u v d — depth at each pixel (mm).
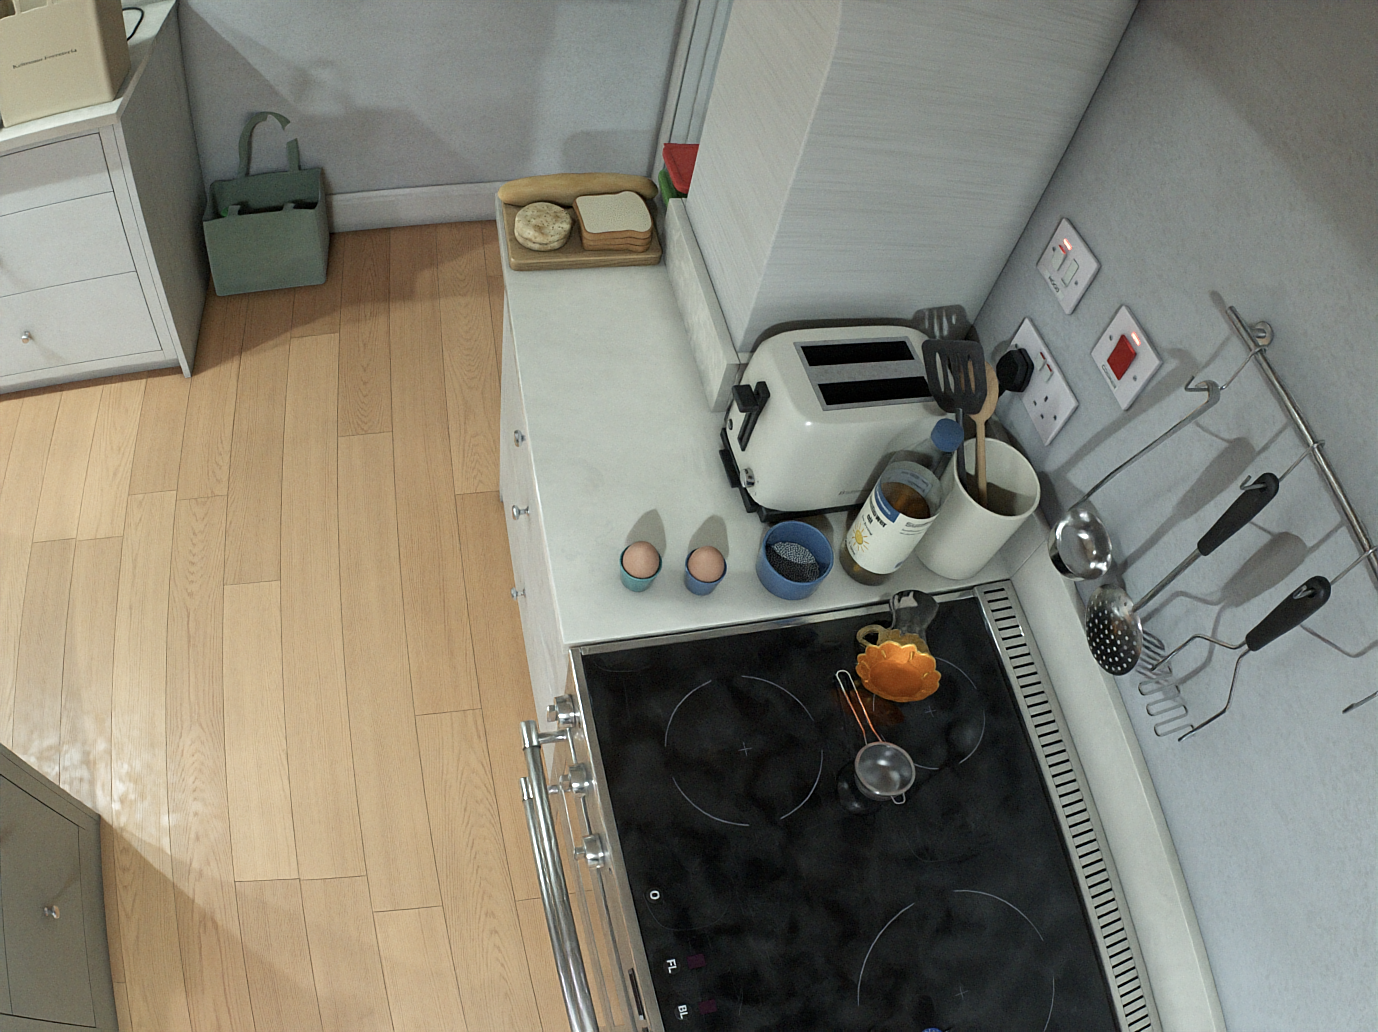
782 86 936
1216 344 799
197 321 2288
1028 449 1149
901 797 990
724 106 1122
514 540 1871
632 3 2222
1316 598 630
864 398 1103
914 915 911
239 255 2282
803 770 990
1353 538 646
